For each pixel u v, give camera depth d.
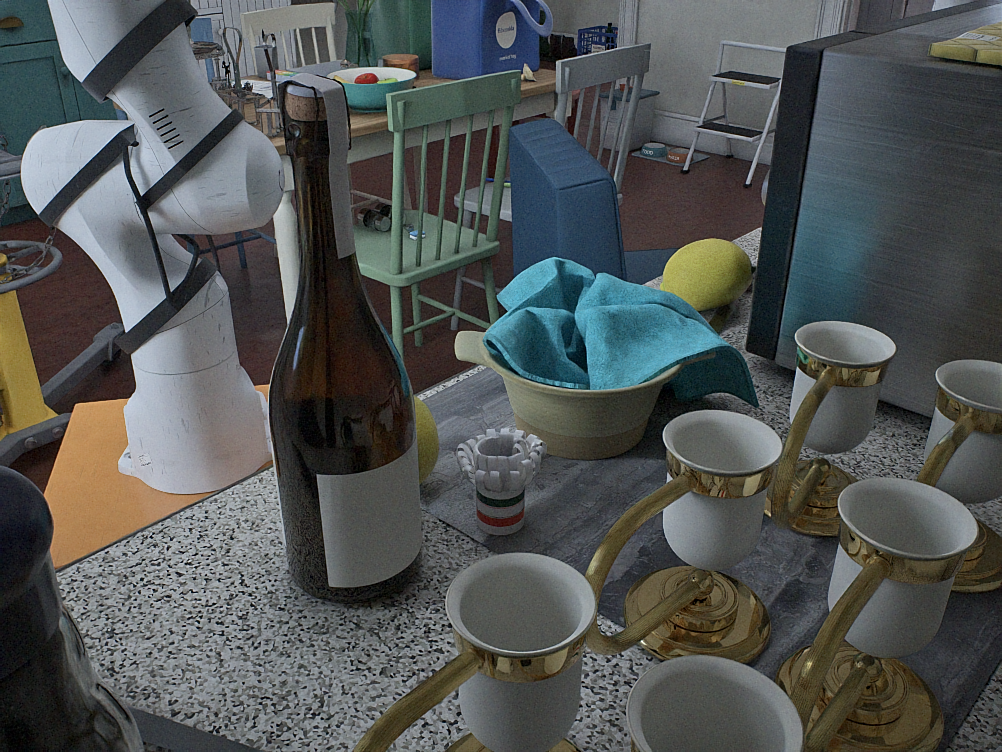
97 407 1.193
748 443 0.543
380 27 3.077
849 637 0.479
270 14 3.345
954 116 0.675
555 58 7.449
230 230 0.922
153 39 0.806
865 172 0.735
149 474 1.035
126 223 0.903
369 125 2.430
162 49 0.825
